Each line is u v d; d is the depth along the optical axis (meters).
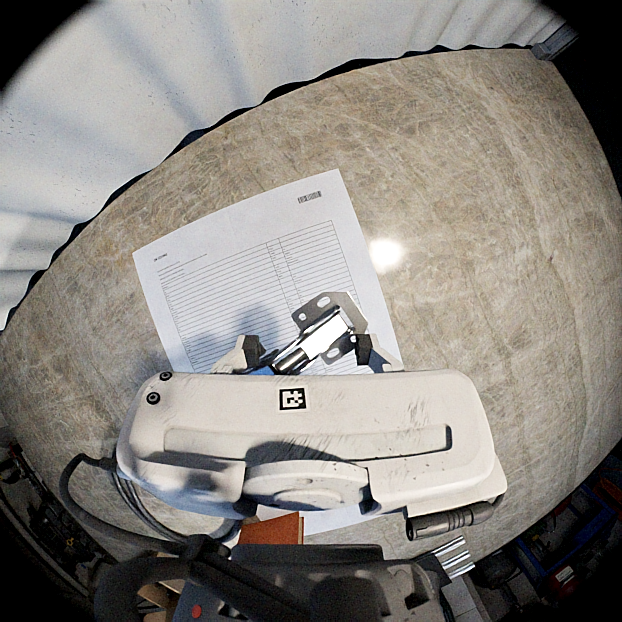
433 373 0.146
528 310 0.403
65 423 0.410
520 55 0.324
